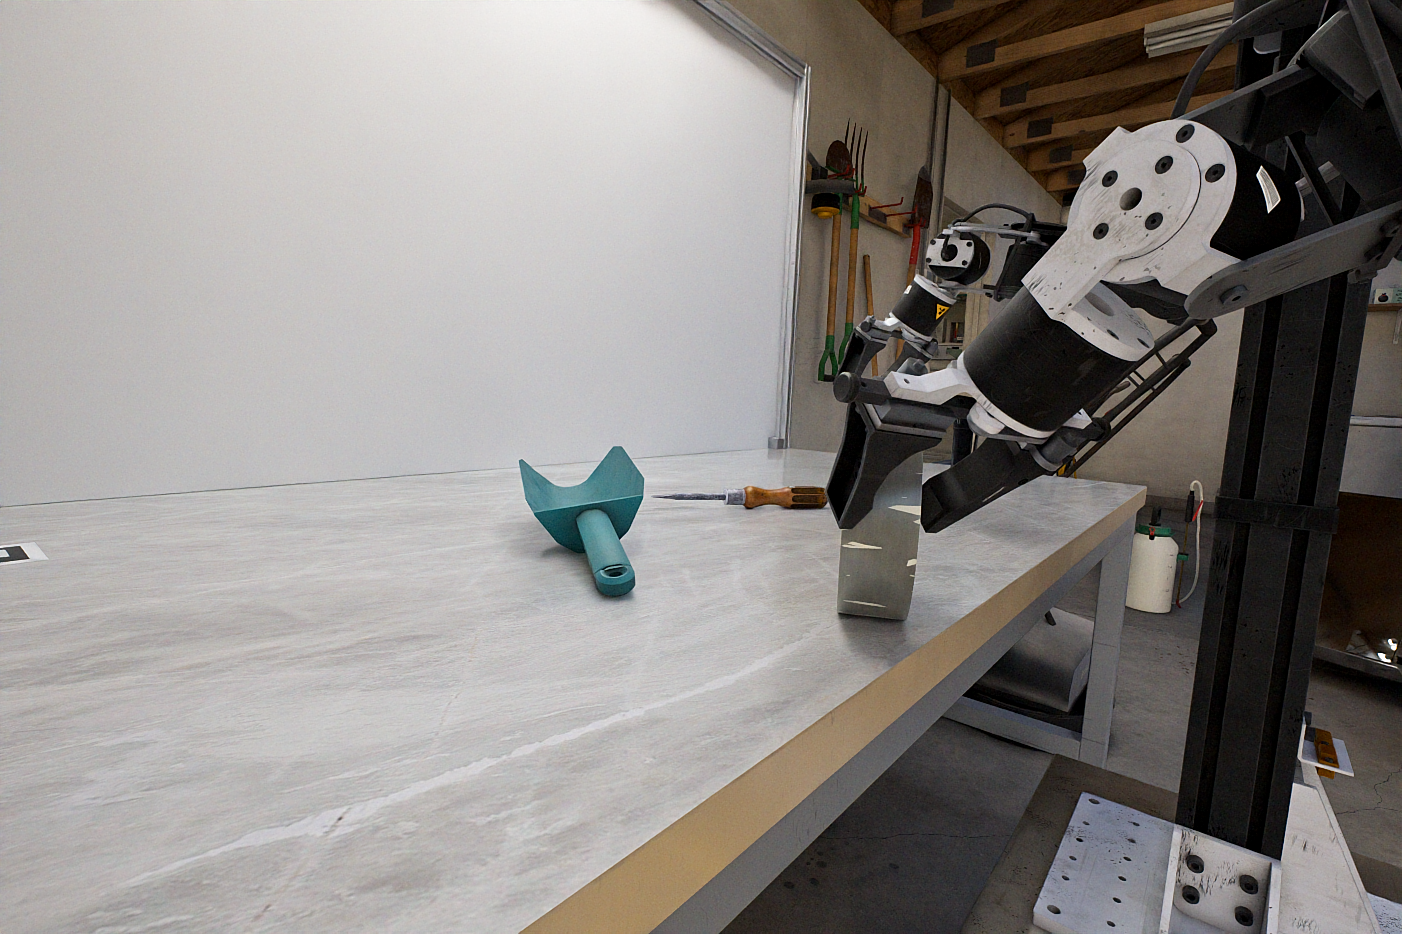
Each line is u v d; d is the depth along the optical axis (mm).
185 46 714
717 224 1422
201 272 746
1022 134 4603
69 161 655
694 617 421
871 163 3281
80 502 681
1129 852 565
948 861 1251
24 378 647
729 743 274
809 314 2997
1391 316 4787
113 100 675
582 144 1128
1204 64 254
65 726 265
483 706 296
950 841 1308
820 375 2826
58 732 260
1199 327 1468
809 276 2963
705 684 327
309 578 466
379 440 918
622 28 1167
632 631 393
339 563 505
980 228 722
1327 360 435
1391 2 222
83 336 677
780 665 354
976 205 4427
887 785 1486
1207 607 476
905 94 3477
